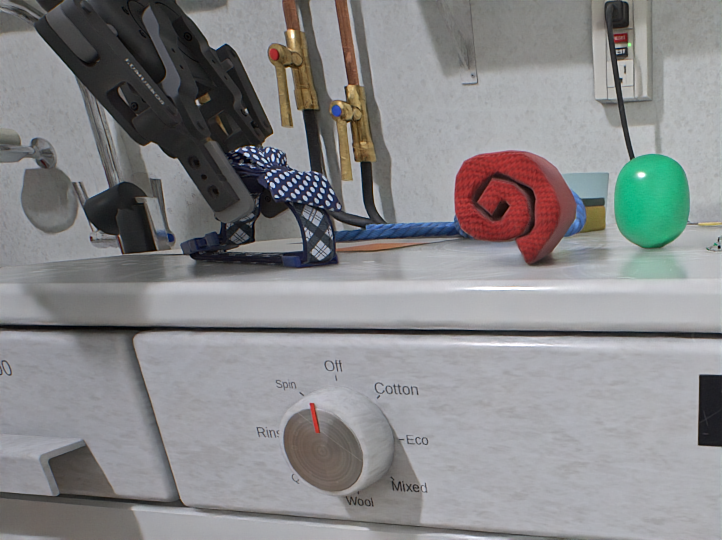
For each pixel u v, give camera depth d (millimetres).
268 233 1065
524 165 322
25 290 343
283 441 313
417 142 958
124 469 371
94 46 311
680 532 307
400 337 306
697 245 446
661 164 404
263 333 324
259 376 327
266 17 940
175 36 353
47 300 342
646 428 292
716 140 870
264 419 336
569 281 281
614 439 297
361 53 929
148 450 362
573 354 286
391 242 592
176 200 1080
